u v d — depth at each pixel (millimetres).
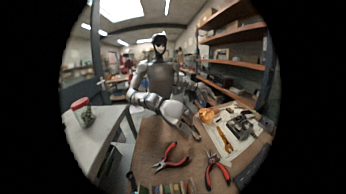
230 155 172
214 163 163
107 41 3249
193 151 225
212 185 112
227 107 444
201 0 1276
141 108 1956
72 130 106
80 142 91
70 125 117
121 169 234
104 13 1234
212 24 1092
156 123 370
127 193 95
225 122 325
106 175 158
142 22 2458
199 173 152
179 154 221
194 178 142
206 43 1419
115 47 4577
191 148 237
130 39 4191
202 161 185
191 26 2503
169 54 6037
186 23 2777
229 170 130
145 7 1586
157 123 370
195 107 1953
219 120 335
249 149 155
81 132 118
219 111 397
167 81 517
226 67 1232
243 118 282
